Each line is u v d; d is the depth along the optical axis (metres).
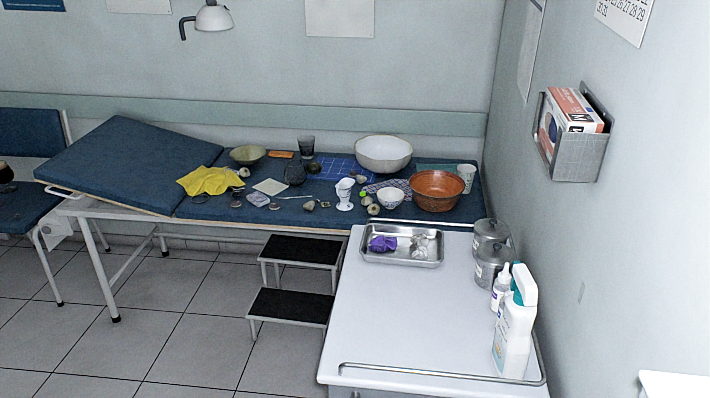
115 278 2.377
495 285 1.178
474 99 2.242
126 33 2.292
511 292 1.070
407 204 2.004
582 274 0.934
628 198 0.759
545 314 1.160
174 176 2.166
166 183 2.110
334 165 2.294
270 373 2.148
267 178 2.201
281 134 2.455
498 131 1.966
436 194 2.057
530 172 1.391
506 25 1.945
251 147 2.361
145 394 2.064
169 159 2.266
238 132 2.480
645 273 0.691
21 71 2.460
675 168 0.631
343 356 1.068
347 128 2.378
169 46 2.297
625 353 0.739
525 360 0.980
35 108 2.459
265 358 2.218
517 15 1.734
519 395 0.985
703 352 0.551
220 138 2.510
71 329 2.378
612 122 0.831
